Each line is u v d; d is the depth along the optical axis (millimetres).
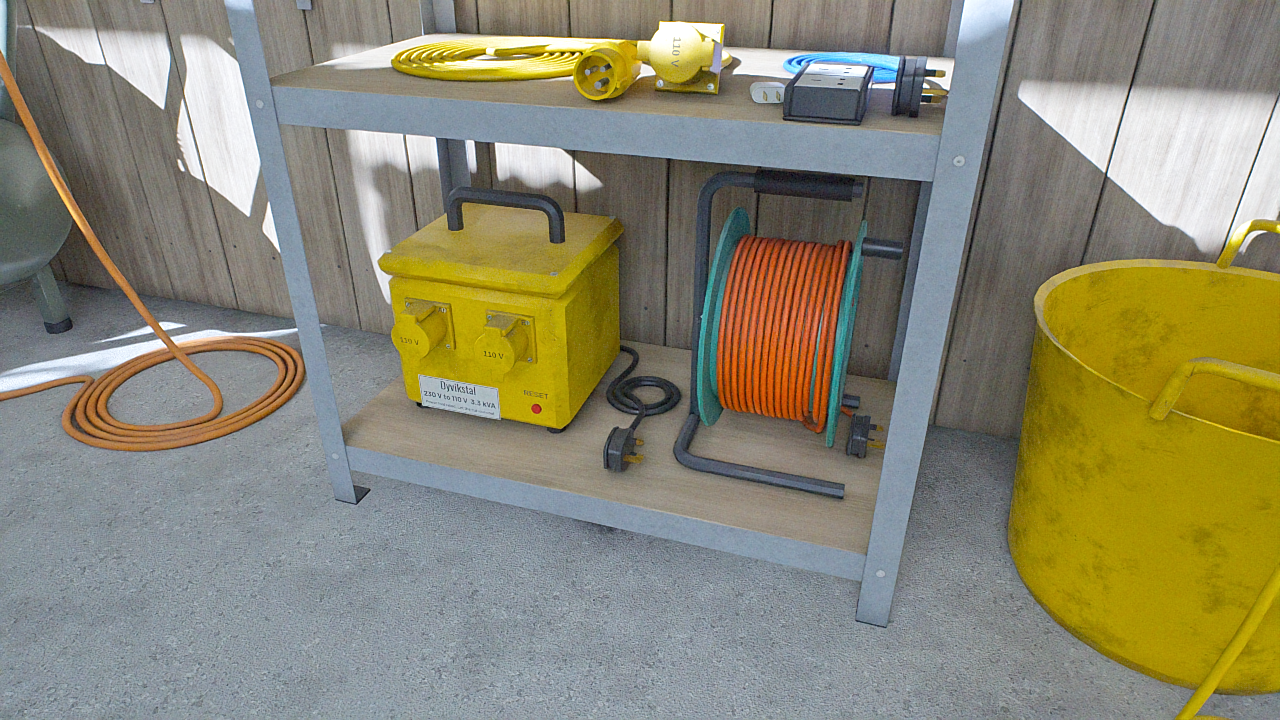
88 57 1476
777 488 1015
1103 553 856
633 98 814
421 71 903
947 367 1237
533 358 1045
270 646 929
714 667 903
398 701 865
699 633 944
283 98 877
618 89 806
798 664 906
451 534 1091
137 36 1421
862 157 718
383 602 986
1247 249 1040
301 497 1159
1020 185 1088
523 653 920
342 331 1600
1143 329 1062
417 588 1006
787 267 951
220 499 1155
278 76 916
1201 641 830
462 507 1139
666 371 1264
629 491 1010
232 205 1530
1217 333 1040
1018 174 1083
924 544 1073
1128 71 992
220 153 1483
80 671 899
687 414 1159
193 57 1406
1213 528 763
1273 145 981
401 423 1141
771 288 947
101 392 1389
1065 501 883
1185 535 782
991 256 1142
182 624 957
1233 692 861
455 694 873
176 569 1035
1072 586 907
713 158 760
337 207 1456
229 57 1383
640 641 934
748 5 1091
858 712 853
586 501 1007
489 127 817
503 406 1108
